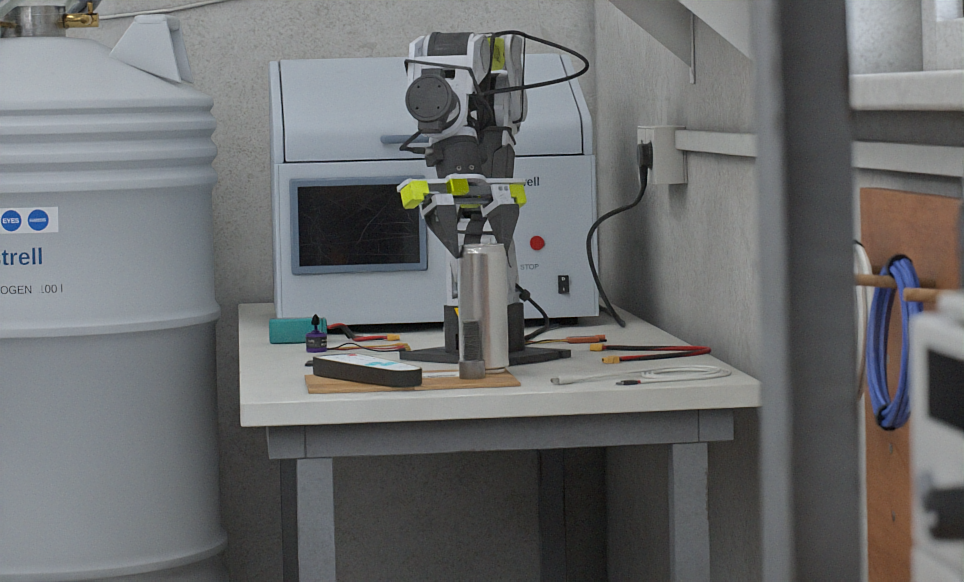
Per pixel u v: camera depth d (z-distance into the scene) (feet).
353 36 13.985
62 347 11.871
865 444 8.145
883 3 8.323
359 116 11.951
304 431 9.294
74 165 11.911
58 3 13.806
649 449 12.492
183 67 12.906
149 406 12.089
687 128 11.277
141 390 12.060
